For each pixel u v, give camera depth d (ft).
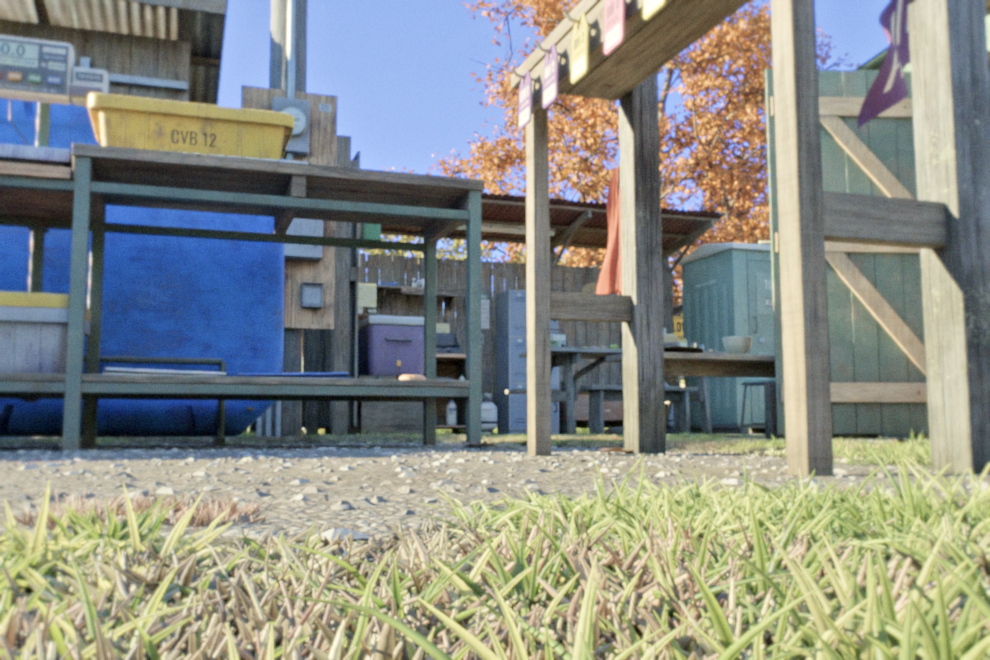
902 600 0.809
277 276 11.417
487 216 33.578
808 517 1.632
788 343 3.769
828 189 16.228
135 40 18.826
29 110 10.980
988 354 3.922
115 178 9.207
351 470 4.233
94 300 10.023
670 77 61.542
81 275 8.362
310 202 9.116
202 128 9.192
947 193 4.006
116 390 8.377
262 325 11.212
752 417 33.693
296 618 0.710
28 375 8.149
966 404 3.874
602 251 52.978
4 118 10.804
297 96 17.149
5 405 10.117
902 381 15.930
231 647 0.537
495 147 53.127
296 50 17.377
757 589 0.919
